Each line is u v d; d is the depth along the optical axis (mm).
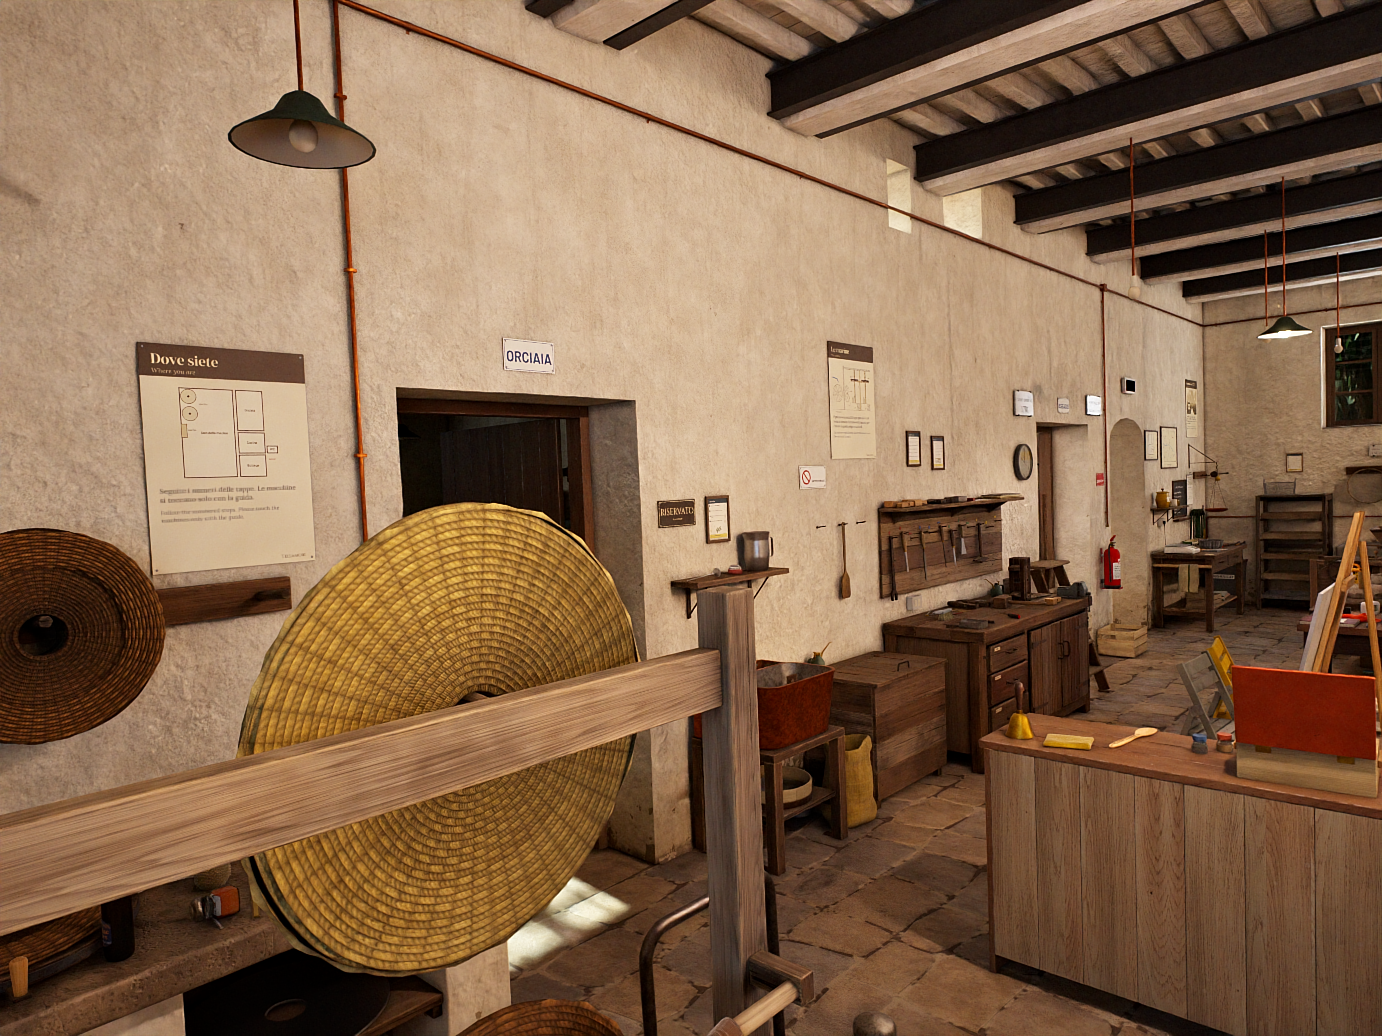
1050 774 3070
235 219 2903
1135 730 3269
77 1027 1867
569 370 3914
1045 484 8764
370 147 2248
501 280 3654
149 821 735
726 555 4681
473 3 3556
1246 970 2702
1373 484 10433
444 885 1082
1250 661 8136
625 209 4156
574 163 3933
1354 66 4564
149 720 2722
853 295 5562
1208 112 5066
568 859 1226
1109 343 8963
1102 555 8758
